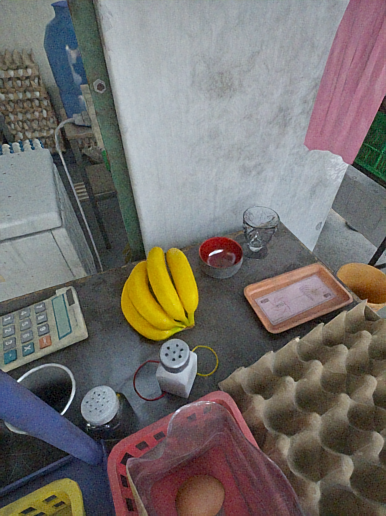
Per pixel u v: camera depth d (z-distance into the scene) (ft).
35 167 2.893
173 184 1.925
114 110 1.570
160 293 1.444
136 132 1.587
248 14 1.434
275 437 1.073
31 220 2.322
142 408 1.300
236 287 1.817
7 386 0.542
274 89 1.774
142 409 1.297
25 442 1.196
